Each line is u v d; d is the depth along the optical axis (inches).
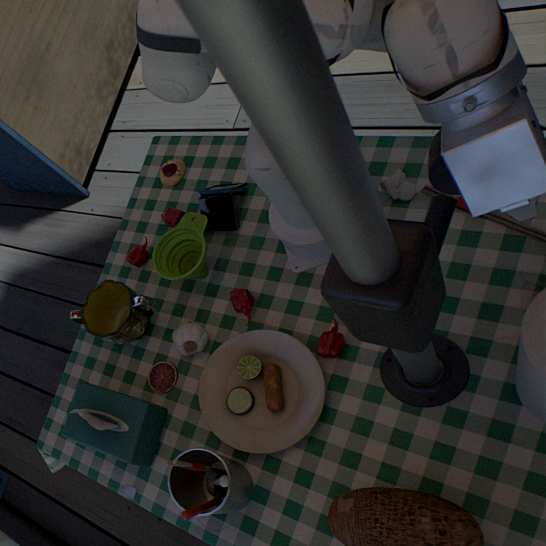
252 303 35.73
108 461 40.10
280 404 32.68
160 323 40.54
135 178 84.50
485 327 28.02
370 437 29.98
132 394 40.37
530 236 27.82
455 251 29.82
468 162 17.44
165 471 37.06
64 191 91.40
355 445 30.34
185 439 36.79
